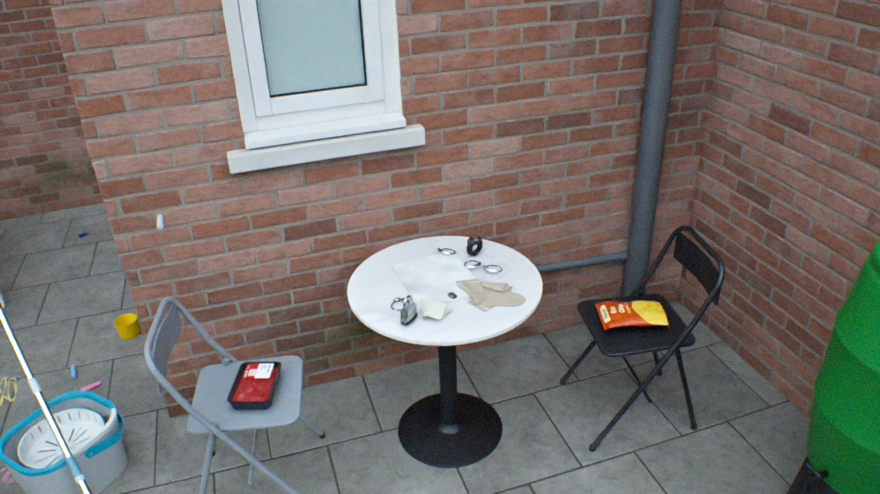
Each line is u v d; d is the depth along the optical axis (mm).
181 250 2540
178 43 2206
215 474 2590
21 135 4445
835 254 2477
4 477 2563
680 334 2556
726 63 2860
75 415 2620
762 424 2737
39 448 2501
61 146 4567
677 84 2925
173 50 2211
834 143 2390
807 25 2405
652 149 2902
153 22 2149
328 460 2649
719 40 2872
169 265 2552
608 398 2915
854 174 2329
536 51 2640
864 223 2327
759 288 2919
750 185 2862
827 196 2465
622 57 2775
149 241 2482
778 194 2711
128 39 2148
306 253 2720
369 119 2564
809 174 2530
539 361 3153
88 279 3904
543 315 3289
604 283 3324
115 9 2094
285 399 2299
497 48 2584
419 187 2750
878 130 2200
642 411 2837
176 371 2773
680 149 3095
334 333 2941
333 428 2802
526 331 3300
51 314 3585
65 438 2550
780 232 2737
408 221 2808
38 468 2332
